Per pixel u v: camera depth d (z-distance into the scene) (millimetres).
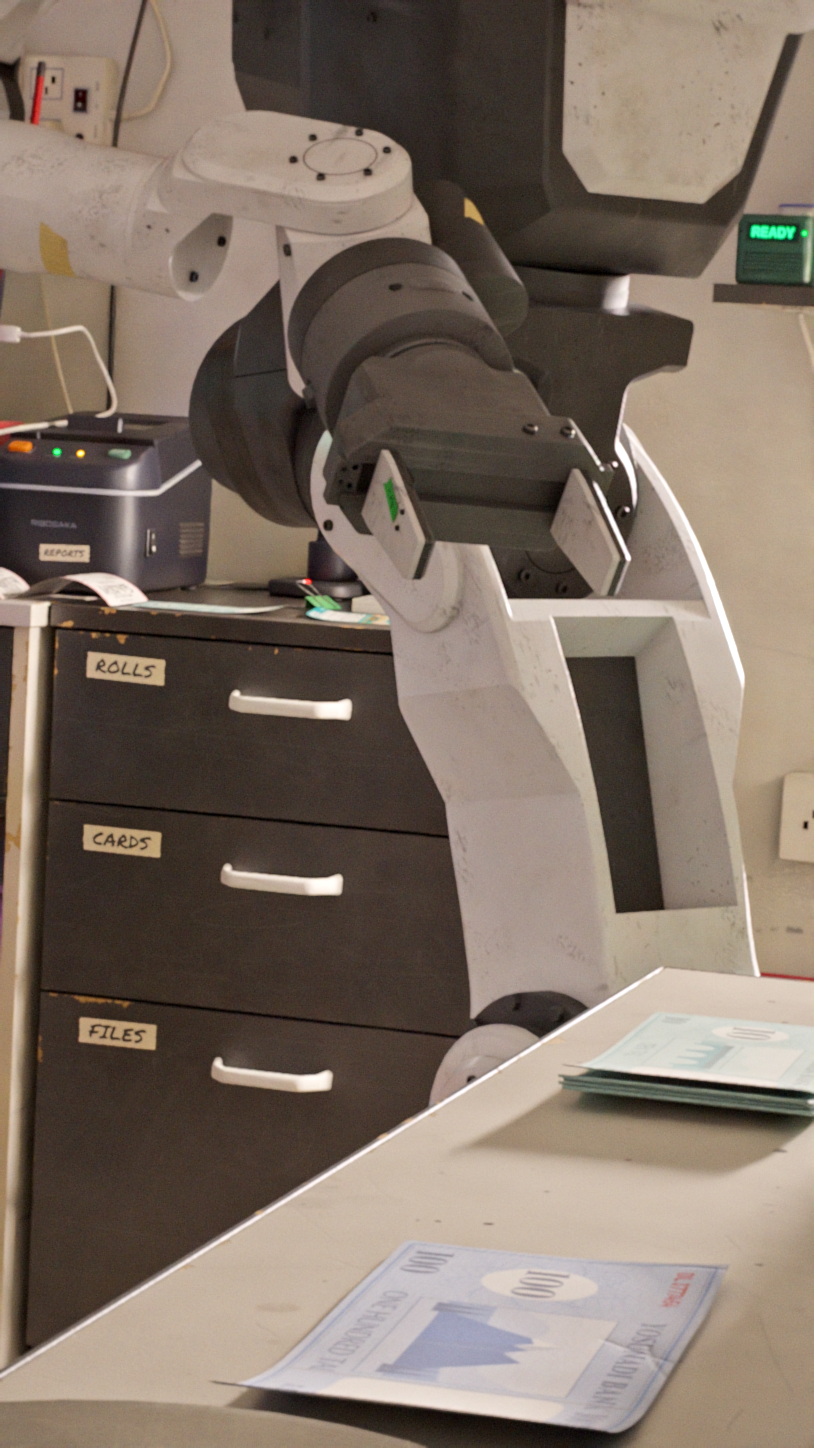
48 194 1660
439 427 1464
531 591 1815
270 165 1599
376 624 3082
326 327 1542
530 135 1710
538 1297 726
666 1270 750
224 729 3085
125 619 3105
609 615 1785
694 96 1744
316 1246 767
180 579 3342
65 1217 3170
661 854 1822
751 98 1767
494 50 1698
